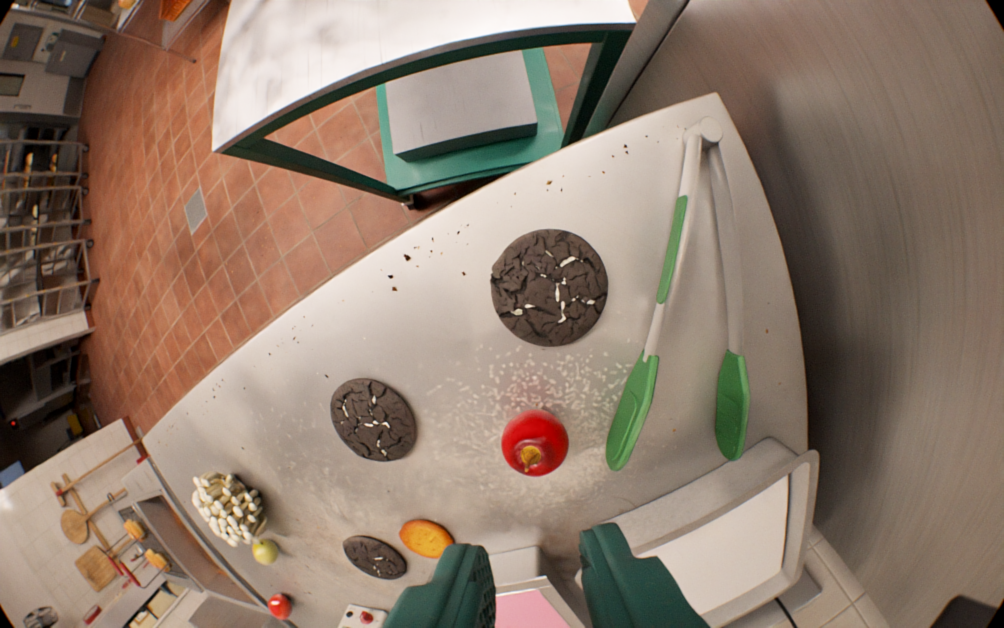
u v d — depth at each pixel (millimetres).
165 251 1287
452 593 52
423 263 257
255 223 1197
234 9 246
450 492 302
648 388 217
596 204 236
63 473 736
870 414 176
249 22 253
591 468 282
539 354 264
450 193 1110
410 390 281
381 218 1148
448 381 276
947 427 71
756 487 204
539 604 282
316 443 307
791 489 235
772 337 241
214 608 489
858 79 84
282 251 1211
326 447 306
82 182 1296
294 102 281
